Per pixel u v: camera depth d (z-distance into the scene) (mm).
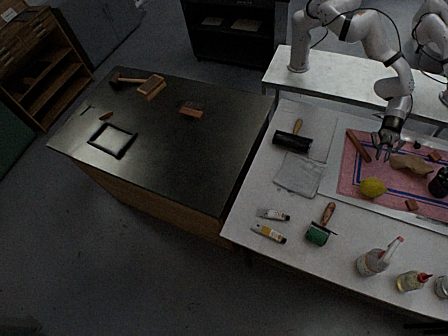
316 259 865
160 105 1382
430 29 906
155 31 3509
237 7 2669
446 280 708
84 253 1941
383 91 887
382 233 871
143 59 3181
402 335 1346
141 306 1681
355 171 1000
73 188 2287
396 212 891
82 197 2220
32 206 2252
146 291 1730
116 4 3113
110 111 1395
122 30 3357
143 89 1386
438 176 836
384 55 808
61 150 1322
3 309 1767
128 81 1507
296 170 1046
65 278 1852
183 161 1165
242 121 1237
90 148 1295
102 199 2178
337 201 961
